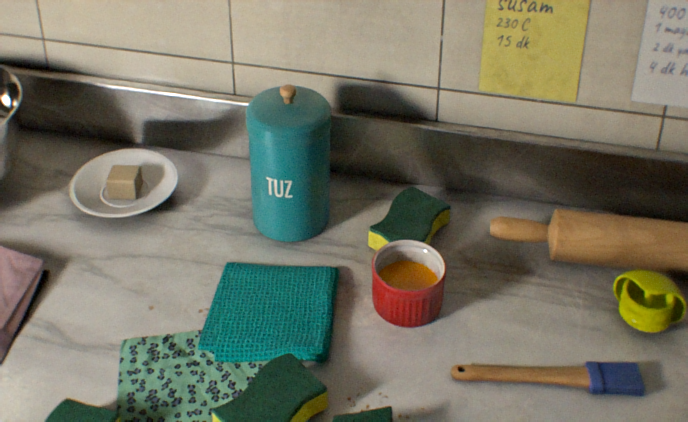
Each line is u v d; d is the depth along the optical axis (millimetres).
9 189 1233
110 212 1165
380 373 969
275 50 1227
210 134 1289
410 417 922
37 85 1317
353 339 1010
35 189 1233
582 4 1101
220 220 1181
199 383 954
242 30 1224
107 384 954
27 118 1350
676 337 1017
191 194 1227
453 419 920
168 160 1253
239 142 1284
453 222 1182
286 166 1091
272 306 1035
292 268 1090
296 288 1060
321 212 1148
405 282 1049
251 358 974
